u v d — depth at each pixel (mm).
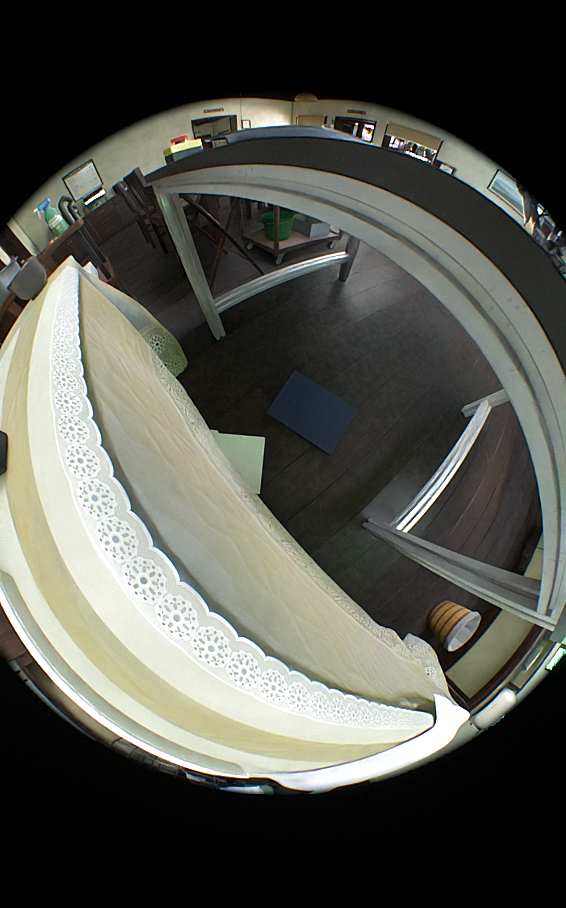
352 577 735
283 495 792
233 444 813
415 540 433
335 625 252
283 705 52
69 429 80
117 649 51
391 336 927
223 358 883
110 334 264
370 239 81
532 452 63
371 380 878
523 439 862
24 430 72
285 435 829
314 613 239
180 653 54
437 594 702
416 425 848
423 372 898
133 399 233
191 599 86
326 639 184
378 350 907
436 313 991
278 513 781
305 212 92
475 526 764
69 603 53
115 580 60
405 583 724
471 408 773
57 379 81
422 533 766
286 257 1029
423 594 707
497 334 58
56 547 61
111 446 132
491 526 760
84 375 133
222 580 147
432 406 867
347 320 934
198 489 257
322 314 936
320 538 765
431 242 53
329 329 919
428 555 348
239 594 149
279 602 193
